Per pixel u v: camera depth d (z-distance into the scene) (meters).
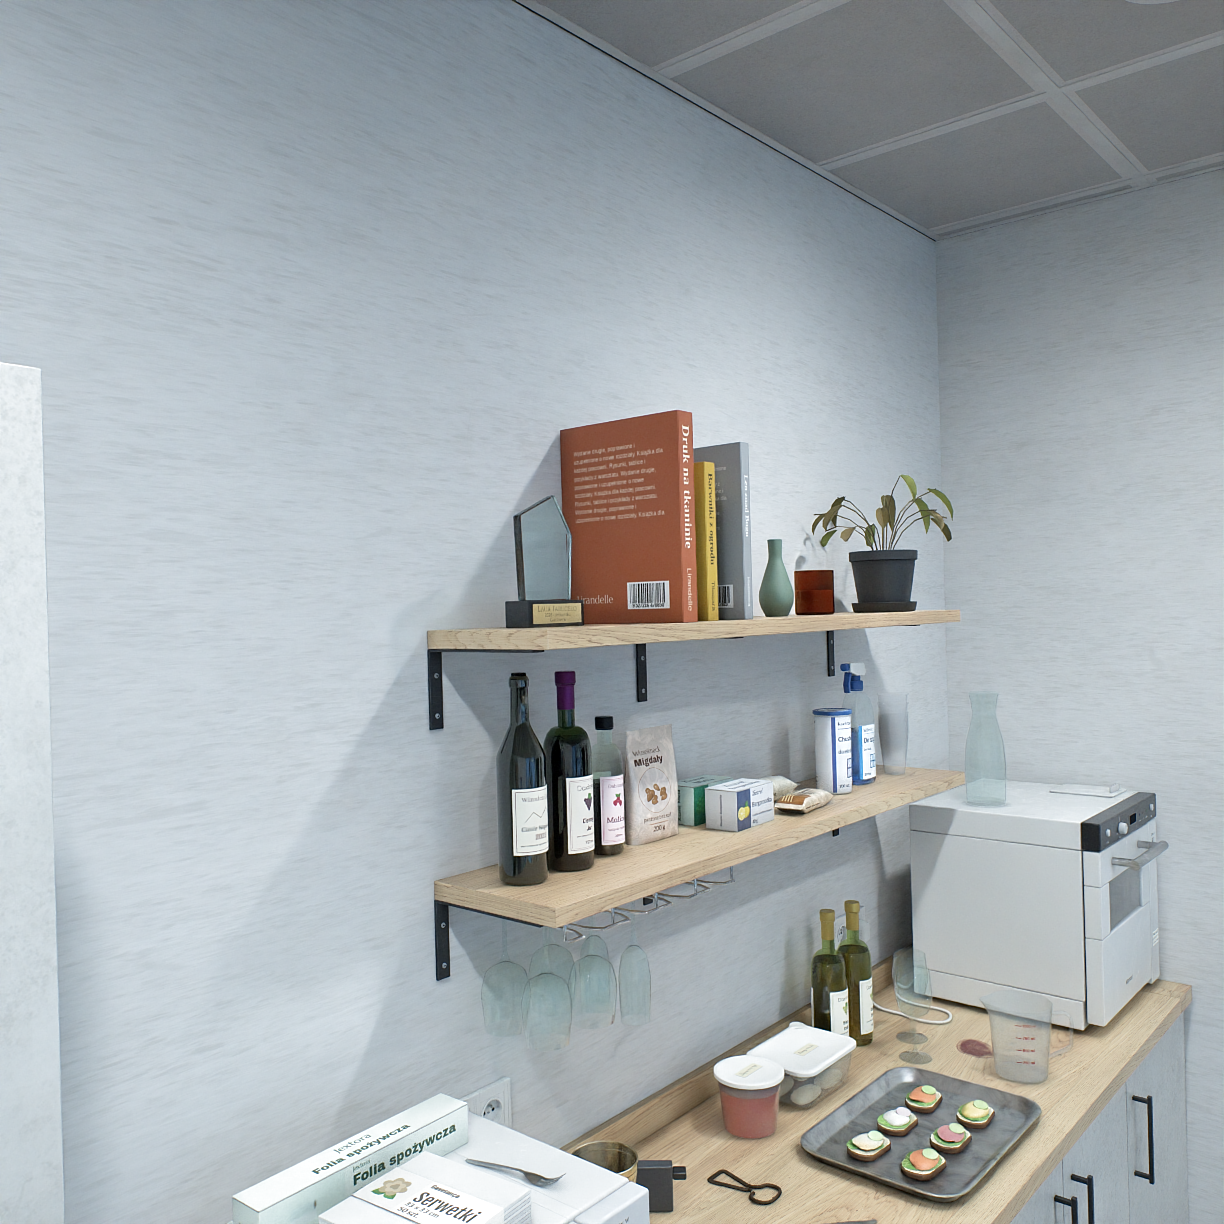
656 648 2.015
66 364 1.211
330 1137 1.454
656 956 1.996
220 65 1.363
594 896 1.492
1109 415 2.715
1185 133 2.342
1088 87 2.118
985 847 2.458
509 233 1.745
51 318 1.200
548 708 1.791
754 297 2.295
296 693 1.428
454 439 1.647
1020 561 2.867
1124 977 2.413
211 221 1.349
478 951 1.663
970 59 1.996
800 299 2.441
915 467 2.880
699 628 1.693
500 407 1.722
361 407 1.517
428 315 1.612
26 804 0.848
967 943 2.489
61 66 1.214
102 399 1.241
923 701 2.888
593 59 1.912
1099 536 2.736
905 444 2.836
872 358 2.703
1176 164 2.511
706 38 1.895
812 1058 2.071
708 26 1.856
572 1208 1.251
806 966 2.402
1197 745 2.598
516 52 1.765
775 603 2.077
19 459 0.850
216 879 1.336
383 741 1.534
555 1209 1.250
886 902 2.701
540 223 1.800
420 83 1.610
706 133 2.172
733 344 2.231
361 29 1.530
